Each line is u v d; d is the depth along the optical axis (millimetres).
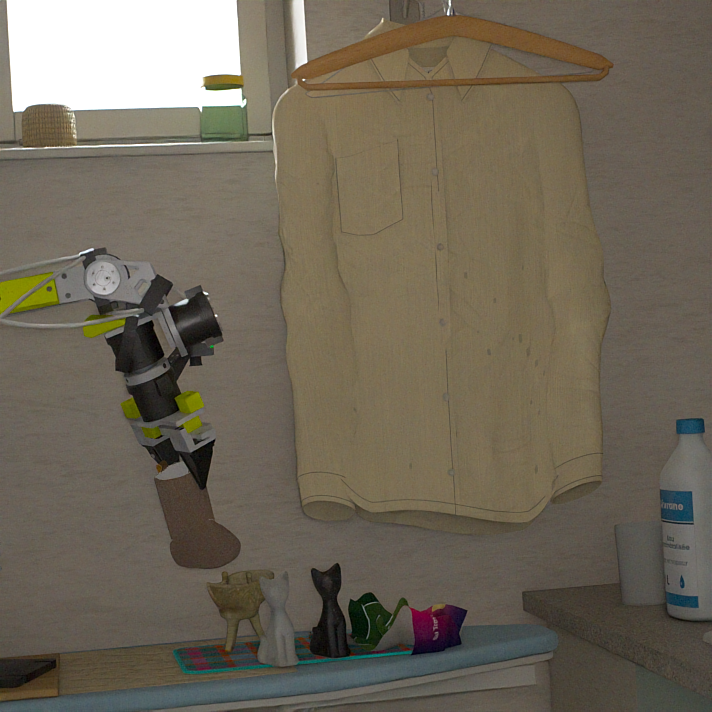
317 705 2053
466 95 2245
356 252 2231
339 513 2229
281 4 2495
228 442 2301
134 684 1953
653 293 2431
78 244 2262
